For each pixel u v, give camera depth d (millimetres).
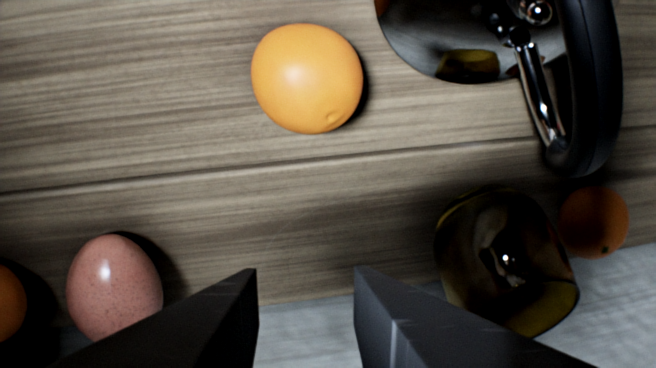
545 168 425
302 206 403
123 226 384
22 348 448
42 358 445
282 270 448
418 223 440
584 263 534
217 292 87
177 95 323
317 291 475
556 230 483
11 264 389
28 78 295
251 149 361
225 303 82
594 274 527
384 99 354
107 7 278
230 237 411
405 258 467
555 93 376
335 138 368
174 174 367
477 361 63
